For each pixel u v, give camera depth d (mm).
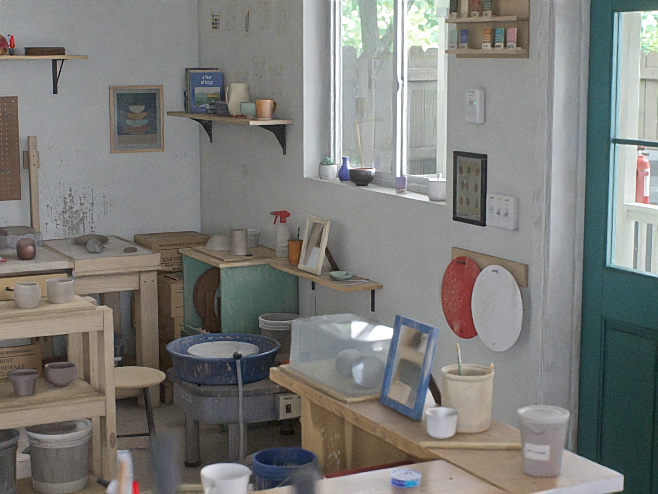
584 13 4134
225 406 5186
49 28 6482
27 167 6491
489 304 4454
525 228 4325
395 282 5142
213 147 6773
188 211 6977
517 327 4311
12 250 6240
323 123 5836
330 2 5716
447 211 4757
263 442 5723
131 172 6793
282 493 2788
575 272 4262
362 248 5371
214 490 2591
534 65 4214
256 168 6291
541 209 4215
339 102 5834
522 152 4309
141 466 5383
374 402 3510
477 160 4534
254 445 5678
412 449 3158
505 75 4365
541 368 4292
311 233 5536
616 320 4145
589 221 4229
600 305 4208
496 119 4431
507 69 4352
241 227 6511
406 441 3182
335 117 5790
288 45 5870
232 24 6431
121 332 6890
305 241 5569
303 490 832
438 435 3164
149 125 6793
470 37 4520
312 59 5765
